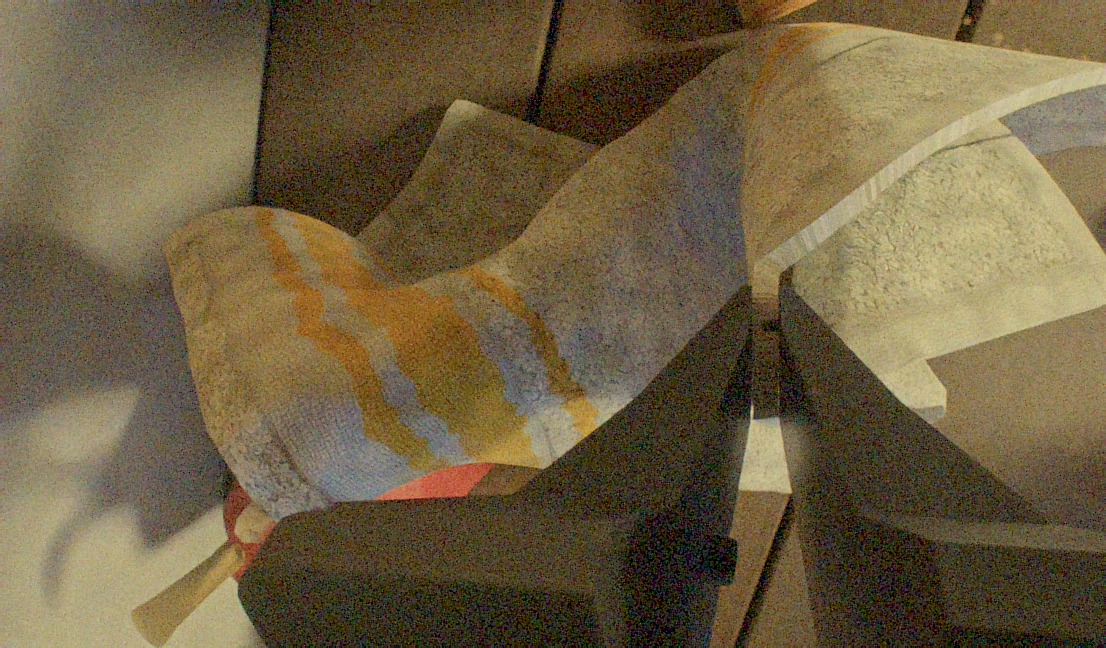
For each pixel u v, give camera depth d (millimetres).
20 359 252
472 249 267
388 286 159
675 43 266
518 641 54
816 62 185
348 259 176
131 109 264
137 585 343
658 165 208
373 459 127
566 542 52
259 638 465
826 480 83
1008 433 265
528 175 284
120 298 284
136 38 257
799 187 135
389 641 58
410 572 52
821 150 143
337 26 302
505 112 290
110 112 256
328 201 323
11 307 244
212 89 296
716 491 94
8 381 251
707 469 87
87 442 290
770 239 125
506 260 152
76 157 249
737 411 104
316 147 318
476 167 285
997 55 182
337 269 162
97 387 287
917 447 77
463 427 136
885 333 131
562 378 147
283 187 327
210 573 232
